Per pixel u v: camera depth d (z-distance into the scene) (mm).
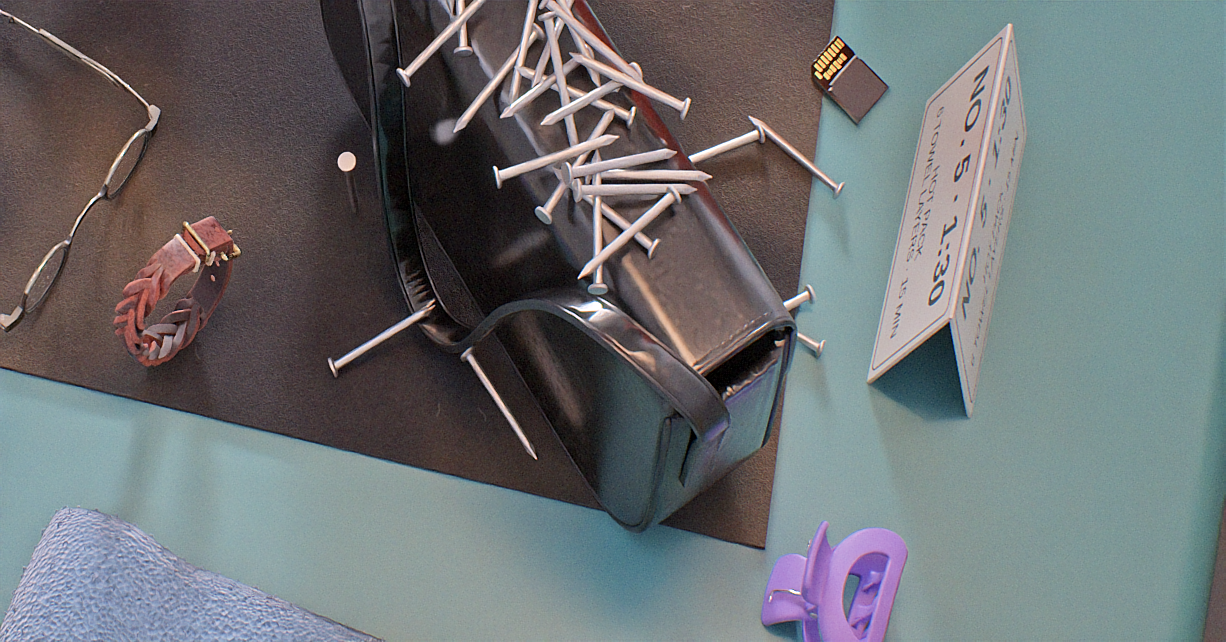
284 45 1339
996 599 1233
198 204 1305
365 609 1231
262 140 1319
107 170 1312
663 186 1146
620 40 1340
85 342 1278
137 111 1325
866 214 1308
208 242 1226
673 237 1143
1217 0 1354
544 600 1233
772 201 1307
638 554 1241
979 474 1257
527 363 1250
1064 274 1296
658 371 1108
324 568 1238
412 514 1248
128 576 1205
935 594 1234
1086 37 1345
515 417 1264
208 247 1224
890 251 1300
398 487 1253
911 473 1257
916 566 1239
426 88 1221
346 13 1277
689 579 1237
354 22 1272
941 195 1267
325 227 1301
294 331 1280
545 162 1147
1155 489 1254
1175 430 1265
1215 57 1341
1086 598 1234
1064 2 1353
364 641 1209
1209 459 1262
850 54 1337
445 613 1230
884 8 1351
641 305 1132
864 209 1309
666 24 1344
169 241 1298
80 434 1263
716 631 1227
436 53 1194
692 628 1228
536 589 1235
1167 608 1232
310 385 1269
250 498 1251
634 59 1336
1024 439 1263
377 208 1305
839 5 1352
